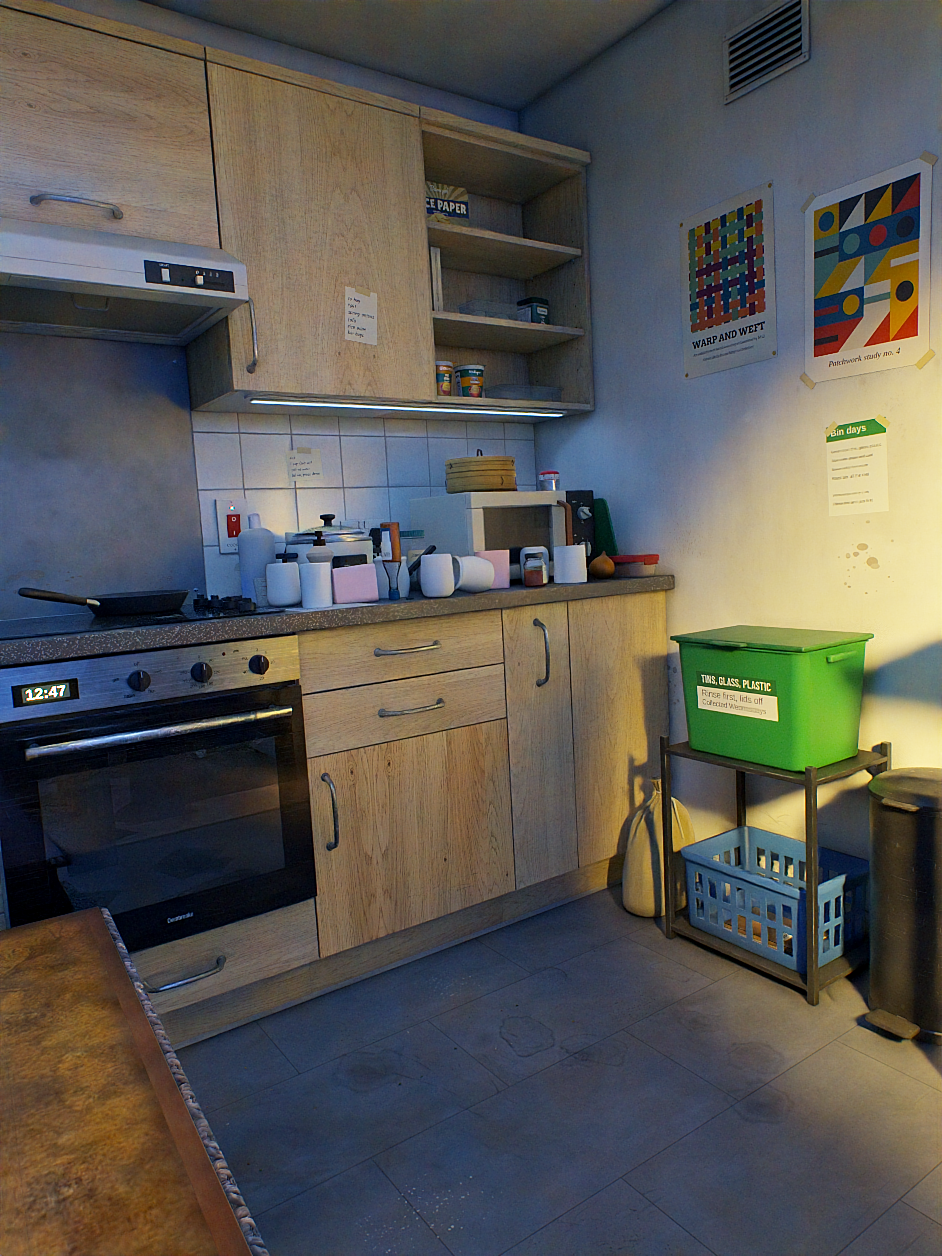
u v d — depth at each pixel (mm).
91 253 1681
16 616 2064
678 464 2427
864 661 2031
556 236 2705
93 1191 819
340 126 2117
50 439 2082
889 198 1865
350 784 1963
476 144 2371
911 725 1954
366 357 2196
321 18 2257
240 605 1890
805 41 1977
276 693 1824
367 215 2173
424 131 2279
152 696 1678
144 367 2195
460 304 2714
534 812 2282
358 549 2184
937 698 1898
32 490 2067
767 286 2132
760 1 2066
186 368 2255
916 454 1879
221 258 1857
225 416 2322
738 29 2115
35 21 1731
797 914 1910
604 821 2432
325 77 2434
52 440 2085
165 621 1720
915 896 1696
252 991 1927
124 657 1644
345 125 2124
